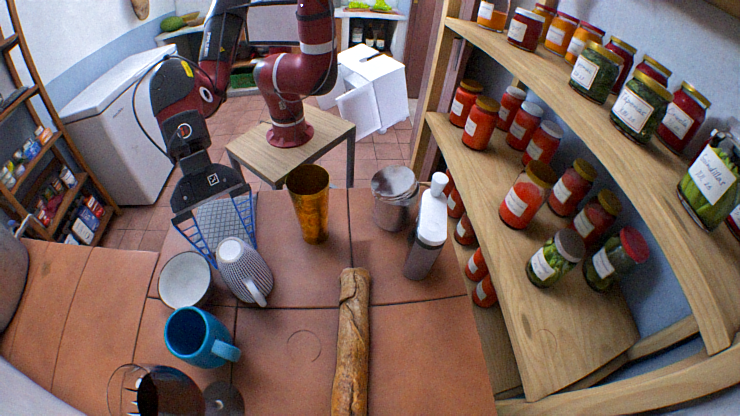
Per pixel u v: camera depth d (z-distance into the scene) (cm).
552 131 56.6
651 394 11.4
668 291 29.4
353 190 62.4
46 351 21.8
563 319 38.5
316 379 34.6
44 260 35.1
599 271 40.0
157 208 146.3
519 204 47.9
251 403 30.2
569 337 35.9
